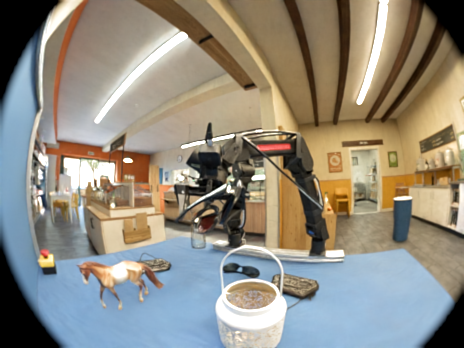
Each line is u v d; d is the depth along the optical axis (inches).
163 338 6.69
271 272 19.77
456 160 33.73
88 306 6.14
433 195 55.85
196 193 13.54
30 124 5.84
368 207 187.83
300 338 7.14
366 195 273.66
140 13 36.10
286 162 22.55
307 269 19.19
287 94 129.50
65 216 108.50
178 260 23.19
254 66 67.24
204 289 15.58
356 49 59.59
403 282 8.19
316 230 20.33
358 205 219.09
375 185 209.02
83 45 35.00
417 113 83.20
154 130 201.16
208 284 16.80
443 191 42.90
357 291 11.04
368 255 18.23
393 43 39.15
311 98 127.74
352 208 163.99
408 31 21.47
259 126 212.96
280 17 50.47
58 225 74.09
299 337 7.28
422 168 81.91
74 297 5.89
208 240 114.19
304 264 20.91
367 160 276.39
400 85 74.11
